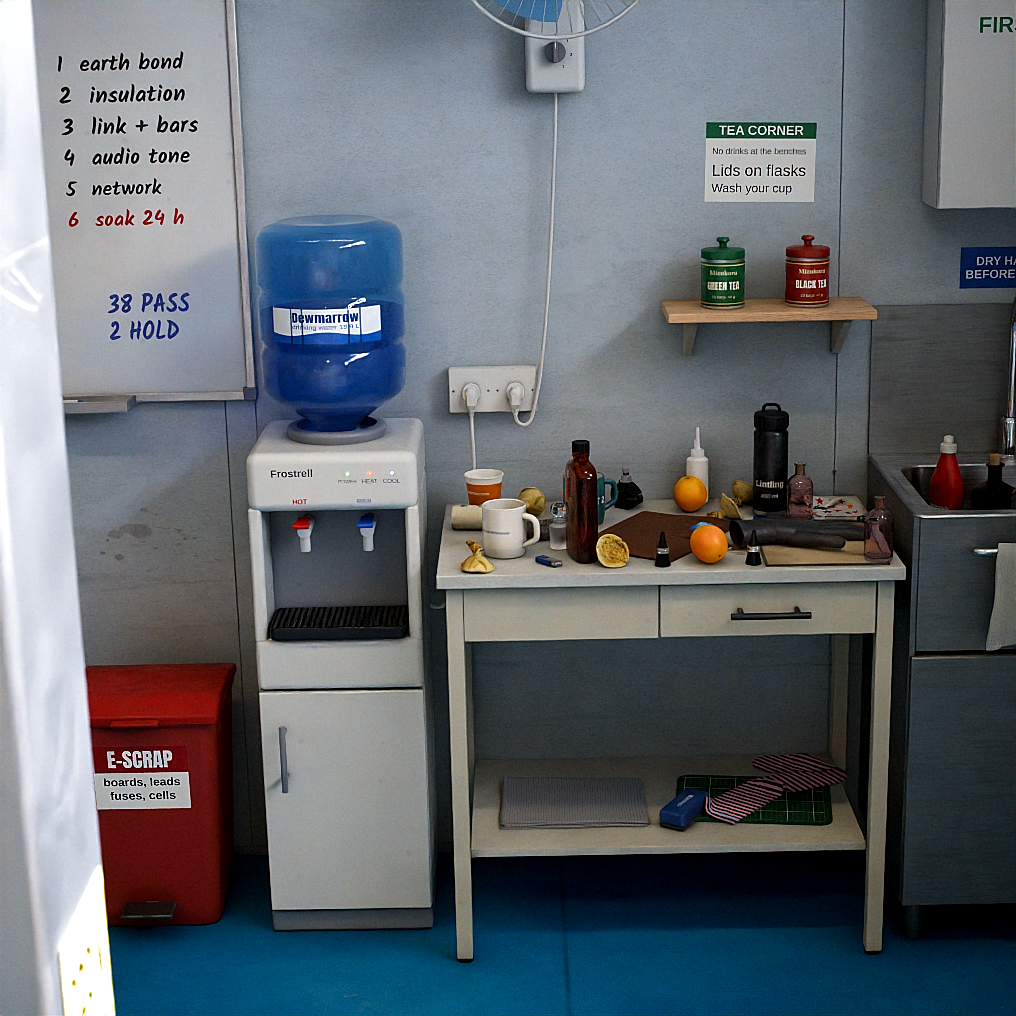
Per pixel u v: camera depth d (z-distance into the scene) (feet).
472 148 11.865
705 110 11.799
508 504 11.315
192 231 11.960
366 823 11.755
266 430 11.824
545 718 12.845
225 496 12.453
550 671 12.758
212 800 11.875
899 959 11.487
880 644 11.031
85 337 12.137
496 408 12.173
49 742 1.431
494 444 12.355
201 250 11.990
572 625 11.015
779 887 12.459
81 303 12.080
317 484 11.203
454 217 11.977
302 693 11.536
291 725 11.589
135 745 11.728
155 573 12.591
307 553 11.713
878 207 11.949
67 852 1.479
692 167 11.890
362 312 11.061
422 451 11.850
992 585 11.039
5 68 1.341
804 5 11.632
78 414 12.314
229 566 12.576
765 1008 10.969
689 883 12.547
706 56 11.714
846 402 12.274
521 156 11.877
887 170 11.889
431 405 12.290
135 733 11.704
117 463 12.398
